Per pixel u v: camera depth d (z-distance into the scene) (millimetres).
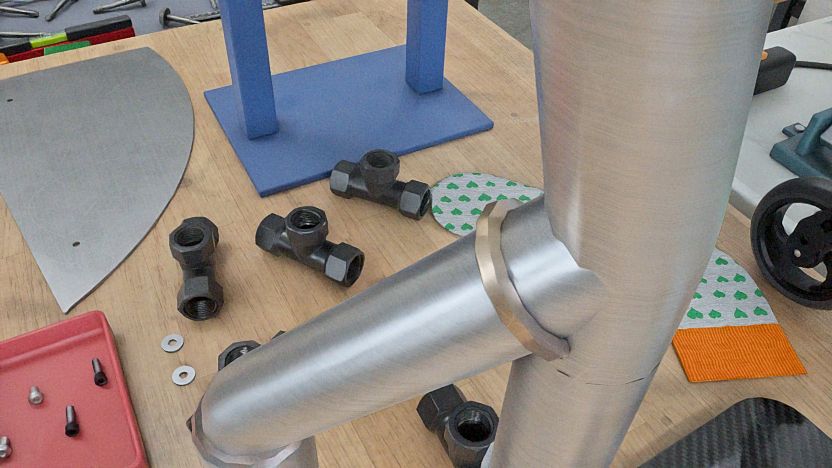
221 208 562
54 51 834
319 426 171
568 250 119
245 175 595
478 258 127
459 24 822
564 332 129
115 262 508
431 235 546
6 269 503
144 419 416
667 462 384
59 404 417
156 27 1017
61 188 569
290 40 779
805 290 487
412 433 416
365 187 555
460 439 363
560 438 153
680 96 83
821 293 475
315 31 797
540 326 127
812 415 433
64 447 396
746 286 512
